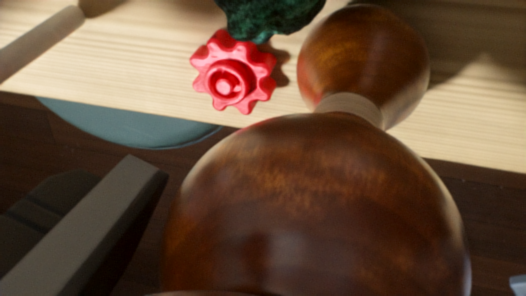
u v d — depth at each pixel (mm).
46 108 1436
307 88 192
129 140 657
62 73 282
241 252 97
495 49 209
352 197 98
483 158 241
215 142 1339
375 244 95
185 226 108
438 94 228
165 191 1507
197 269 101
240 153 110
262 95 238
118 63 267
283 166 103
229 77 232
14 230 58
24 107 1458
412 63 185
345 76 176
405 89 183
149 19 246
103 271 59
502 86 217
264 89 237
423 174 110
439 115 234
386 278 94
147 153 1433
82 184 71
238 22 163
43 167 1596
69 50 271
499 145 234
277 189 100
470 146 239
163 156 1422
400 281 95
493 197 1203
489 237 1277
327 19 195
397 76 180
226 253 98
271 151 106
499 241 1276
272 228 96
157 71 263
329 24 191
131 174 71
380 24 185
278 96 252
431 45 215
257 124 121
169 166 1439
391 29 184
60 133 1482
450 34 210
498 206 1214
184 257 105
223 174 108
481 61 214
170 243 111
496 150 236
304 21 172
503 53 209
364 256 94
